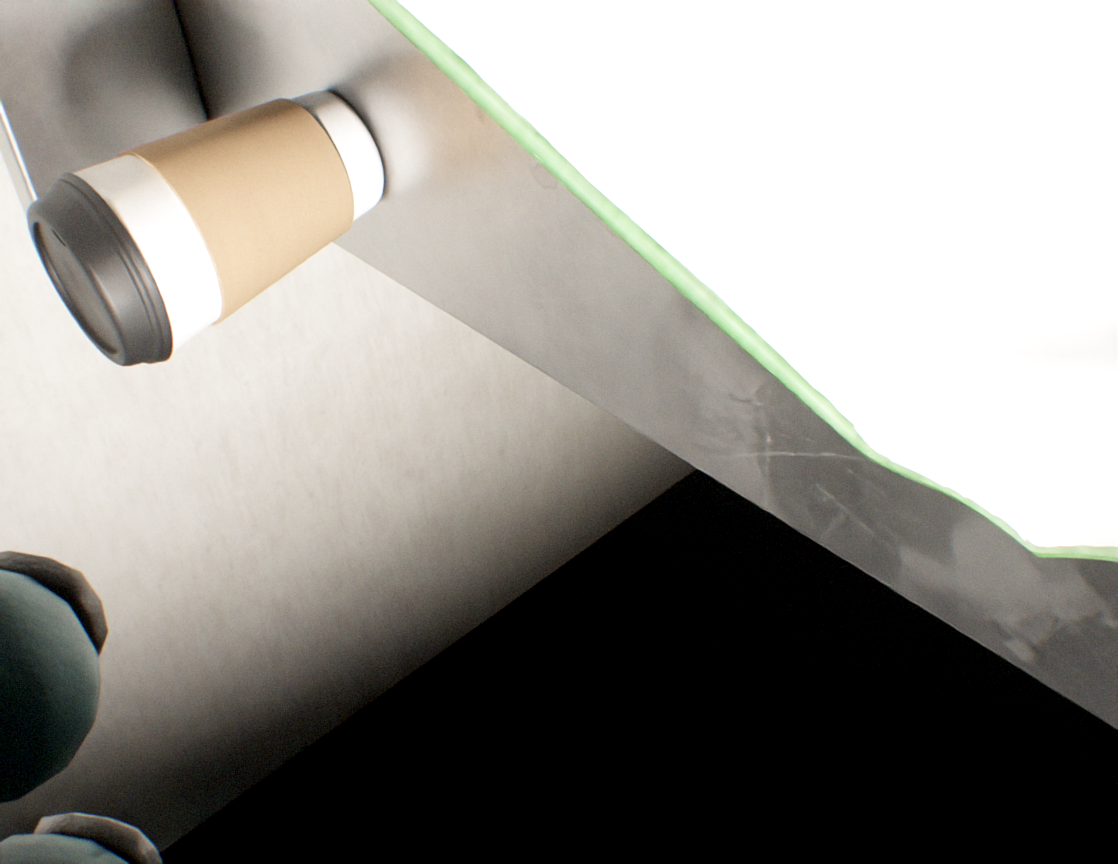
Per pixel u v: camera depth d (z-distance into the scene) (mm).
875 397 338
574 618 2761
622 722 2840
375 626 827
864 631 2040
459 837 2735
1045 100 276
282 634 780
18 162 549
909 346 326
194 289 458
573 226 432
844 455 388
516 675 3015
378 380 747
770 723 2386
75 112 555
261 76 539
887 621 1985
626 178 369
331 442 744
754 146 342
